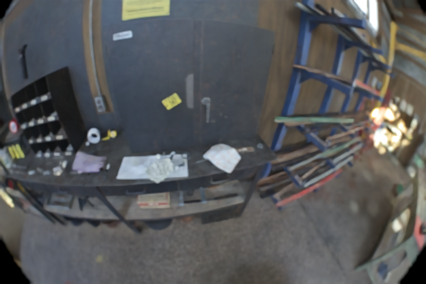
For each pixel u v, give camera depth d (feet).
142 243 3.229
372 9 2.829
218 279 2.555
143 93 1.940
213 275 2.663
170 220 3.857
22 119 1.232
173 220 4.129
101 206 2.892
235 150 2.727
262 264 2.904
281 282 2.267
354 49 3.550
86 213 2.539
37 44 1.045
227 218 4.261
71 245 2.107
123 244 3.013
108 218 2.669
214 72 2.080
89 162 1.940
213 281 2.496
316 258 2.672
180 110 2.273
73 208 2.477
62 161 1.909
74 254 1.893
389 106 6.985
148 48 1.616
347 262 2.019
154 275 2.419
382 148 7.772
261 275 2.589
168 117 2.279
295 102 3.796
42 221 2.021
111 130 2.674
